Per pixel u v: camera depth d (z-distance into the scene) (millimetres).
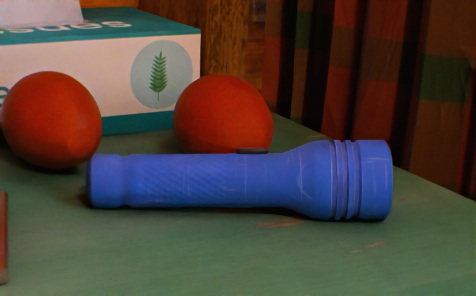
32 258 498
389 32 741
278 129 763
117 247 519
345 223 571
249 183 560
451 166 711
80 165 651
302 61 869
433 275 503
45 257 500
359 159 557
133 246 522
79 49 693
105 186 560
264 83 925
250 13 944
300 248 531
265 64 921
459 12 680
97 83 706
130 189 561
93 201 565
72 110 606
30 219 551
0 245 487
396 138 760
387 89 752
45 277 477
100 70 705
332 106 804
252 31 1123
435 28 687
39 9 735
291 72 926
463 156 709
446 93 696
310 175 555
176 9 973
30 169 637
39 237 526
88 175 562
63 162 613
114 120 721
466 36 685
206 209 583
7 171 631
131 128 730
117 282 476
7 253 487
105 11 801
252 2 941
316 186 554
